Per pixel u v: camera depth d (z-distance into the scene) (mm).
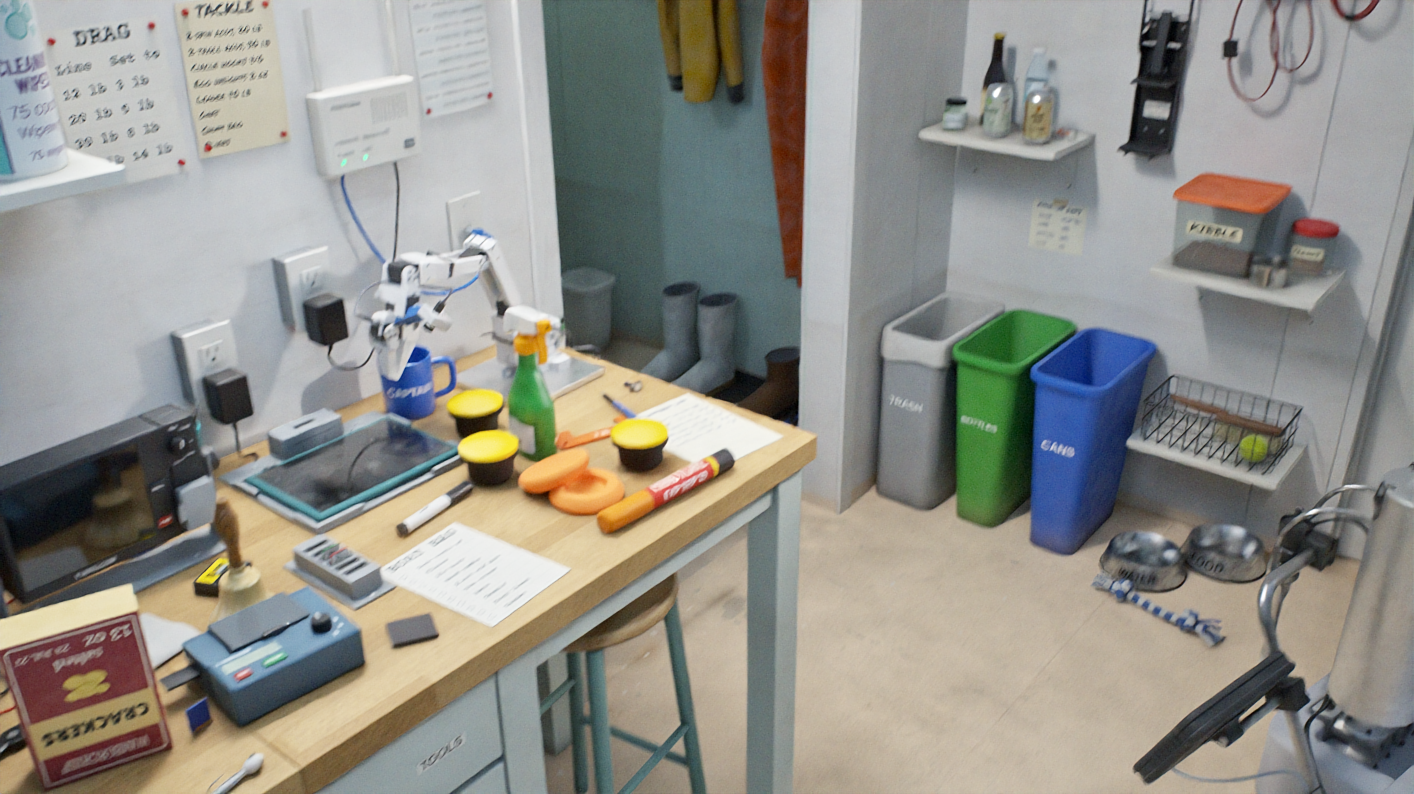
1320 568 2193
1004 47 3136
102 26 1490
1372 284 2775
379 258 1874
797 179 3642
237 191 1691
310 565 1490
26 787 1182
